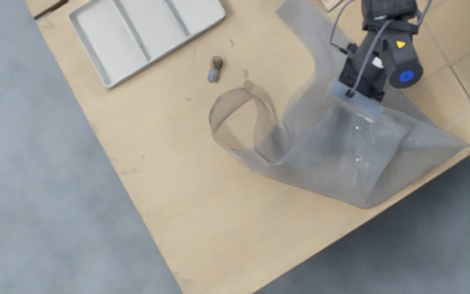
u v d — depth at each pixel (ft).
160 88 6.295
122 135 6.261
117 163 6.241
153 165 6.241
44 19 6.342
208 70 6.310
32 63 8.975
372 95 5.754
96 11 6.336
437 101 6.270
